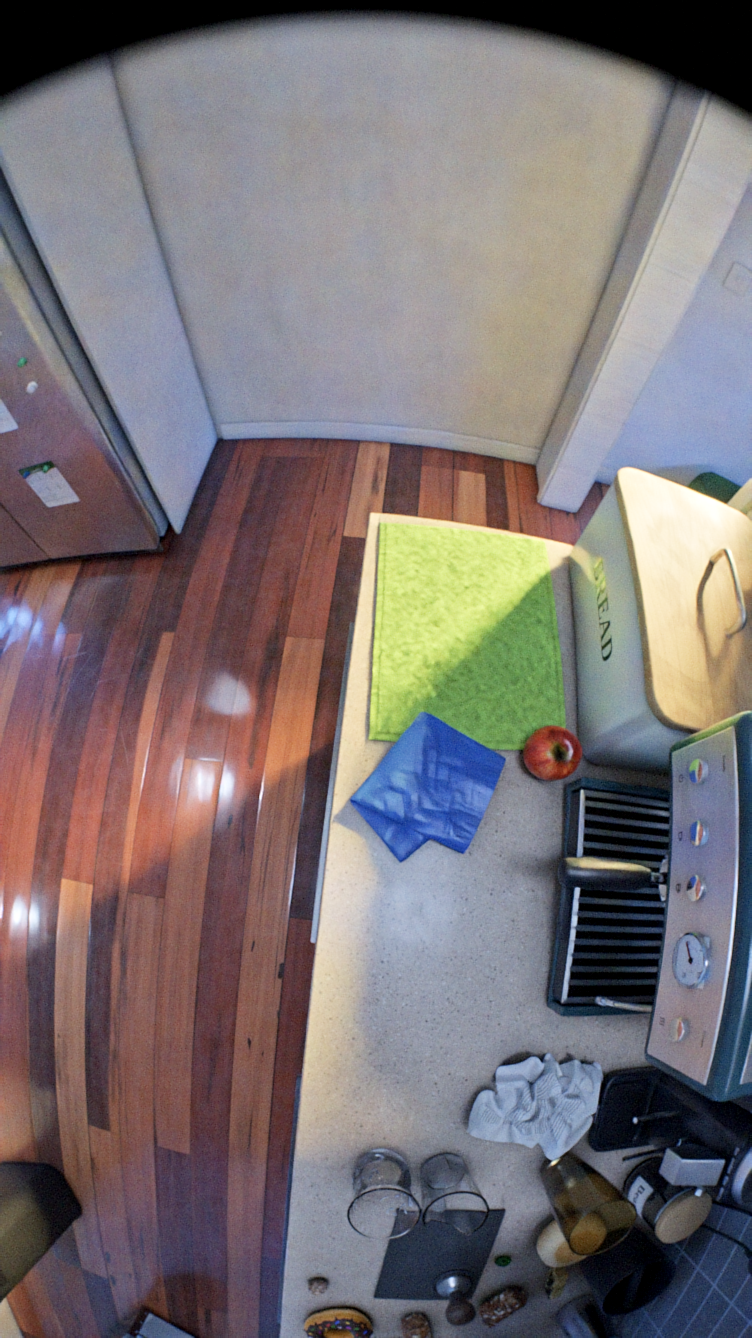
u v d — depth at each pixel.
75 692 1.527
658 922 0.511
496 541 0.607
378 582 0.596
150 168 0.369
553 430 1.418
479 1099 0.494
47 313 0.546
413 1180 0.493
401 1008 0.526
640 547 0.410
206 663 1.535
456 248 0.746
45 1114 1.310
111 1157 1.293
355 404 1.497
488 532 0.613
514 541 0.607
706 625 0.398
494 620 0.588
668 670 0.390
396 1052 0.519
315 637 1.546
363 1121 0.506
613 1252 0.420
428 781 0.539
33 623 1.573
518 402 1.364
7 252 0.315
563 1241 0.422
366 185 0.534
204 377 1.342
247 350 1.223
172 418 1.274
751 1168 0.276
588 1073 0.482
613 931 0.487
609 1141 0.475
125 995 1.384
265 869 1.442
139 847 1.451
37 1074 1.334
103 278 0.603
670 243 0.408
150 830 1.458
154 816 1.465
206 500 1.640
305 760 1.487
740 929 0.239
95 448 0.989
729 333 0.709
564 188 0.424
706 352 0.835
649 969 0.480
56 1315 1.116
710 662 0.392
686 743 0.324
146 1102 1.331
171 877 1.438
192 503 1.640
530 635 0.585
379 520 0.615
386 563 0.600
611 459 1.525
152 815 1.465
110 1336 1.060
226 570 1.588
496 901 0.543
